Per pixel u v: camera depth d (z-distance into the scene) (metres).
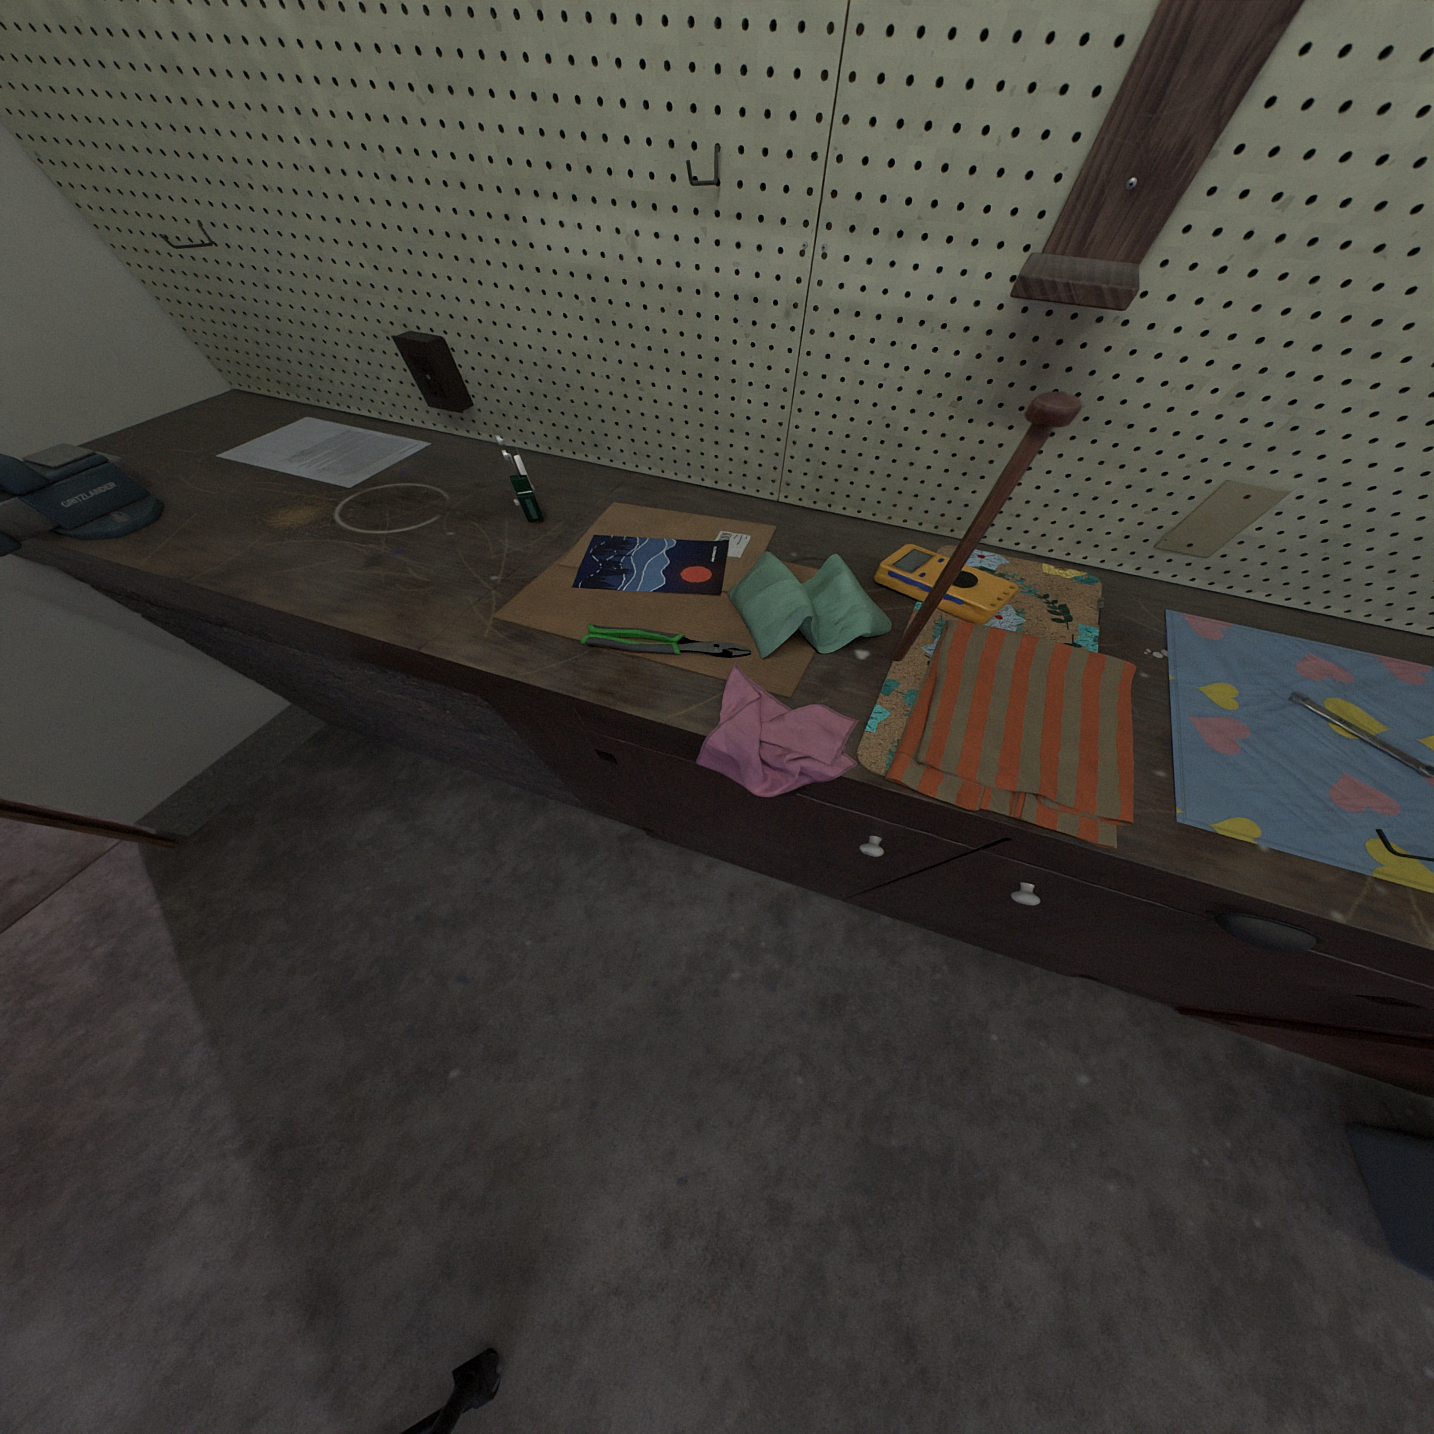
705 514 0.817
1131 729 0.568
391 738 1.417
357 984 1.151
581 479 0.870
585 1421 0.798
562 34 0.460
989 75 0.405
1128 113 0.392
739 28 0.425
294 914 1.237
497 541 0.757
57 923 1.209
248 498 0.805
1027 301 0.519
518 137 0.535
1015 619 0.682
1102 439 0.607
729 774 0.612
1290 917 0.481
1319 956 0.554
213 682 1.242
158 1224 0.914
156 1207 0.926
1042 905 0.728
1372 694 0.623
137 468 0.848
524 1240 0.915
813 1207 0.953
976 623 0.667
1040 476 0.668
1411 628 0.687
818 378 0.650
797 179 0.494
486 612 0.664
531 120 0.519
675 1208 0.946
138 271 0.850
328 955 1.185
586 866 1.330
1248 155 0.399
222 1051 1.069
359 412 0.976
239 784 1.409
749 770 0.546
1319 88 0.365
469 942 1.211
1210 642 0.670
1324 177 0.397
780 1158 0.993
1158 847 0.494
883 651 0.643
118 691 1.085
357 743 1.536
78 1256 0.887
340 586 0.686
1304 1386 0.841
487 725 0.922
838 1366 0.839
